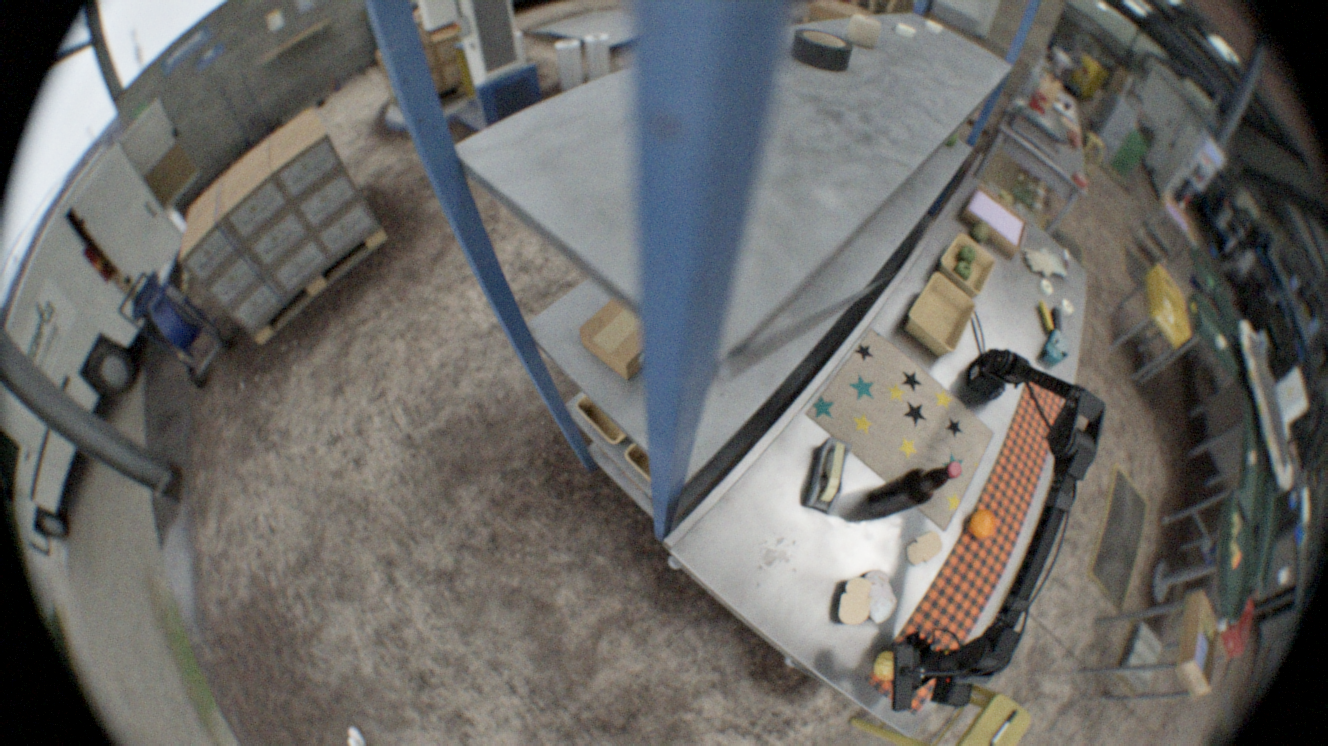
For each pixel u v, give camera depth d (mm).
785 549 799
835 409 957
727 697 1297
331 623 1278
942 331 1080
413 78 339
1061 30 10060
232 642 1044
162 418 1614
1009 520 805
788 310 896
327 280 2228
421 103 368
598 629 1430
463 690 1236
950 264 1219
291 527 1475
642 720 1239
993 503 831
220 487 1489
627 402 781
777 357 838
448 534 1576
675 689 1314
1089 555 1465
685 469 585
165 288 1421
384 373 1940
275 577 1323
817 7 4745
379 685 1174
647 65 120
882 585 731
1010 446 906
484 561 1534
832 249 392
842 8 4750
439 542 1554
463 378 1948
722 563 784
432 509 1623
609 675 1334
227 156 3384
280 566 1360
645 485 1134
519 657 1343
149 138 1476
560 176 436
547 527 1628
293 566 1377
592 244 384
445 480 1694
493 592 1472
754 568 780
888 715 598
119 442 966
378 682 1181
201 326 1678
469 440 1795
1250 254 2475
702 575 772
